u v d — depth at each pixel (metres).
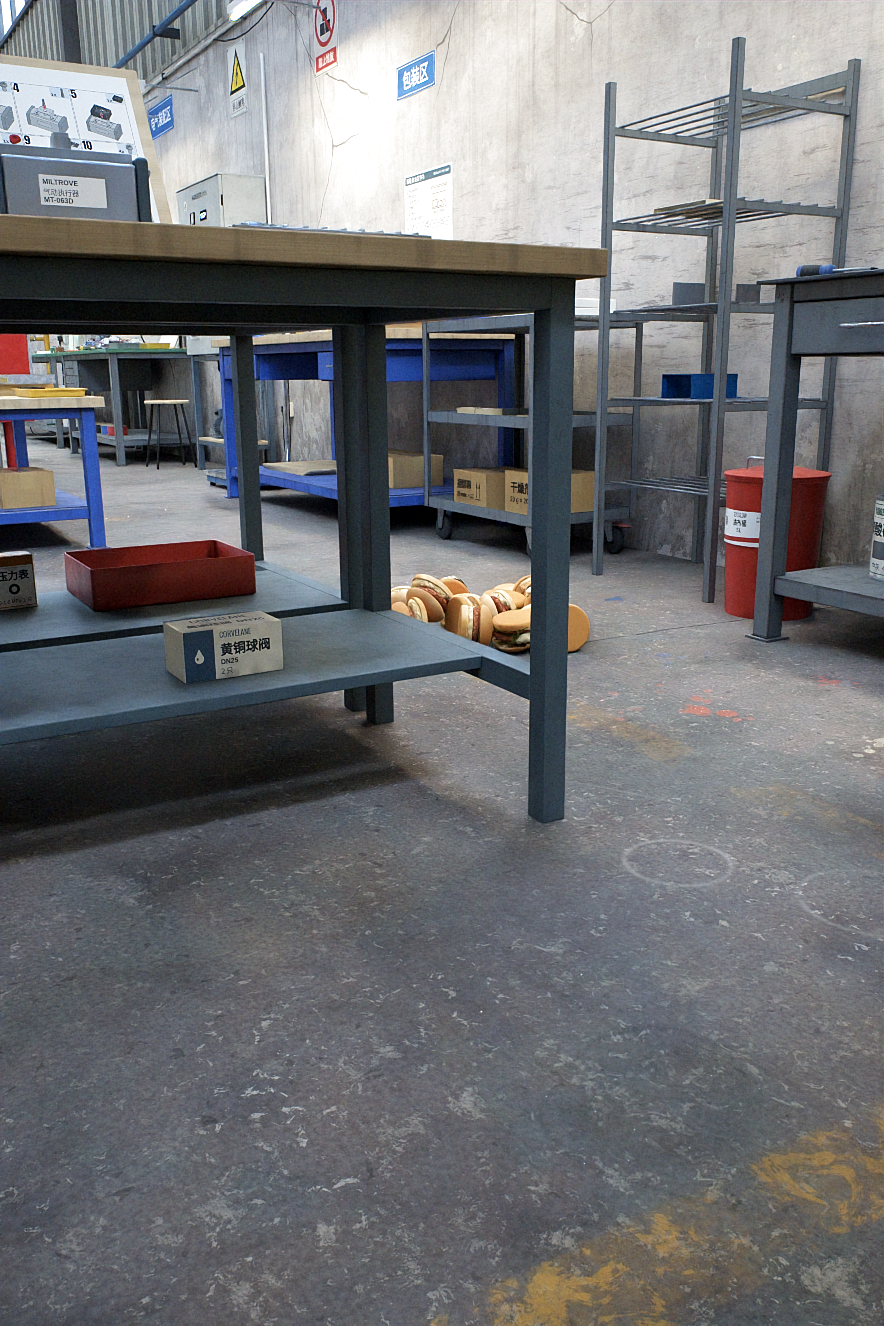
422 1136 0.973
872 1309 0.791
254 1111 1.008
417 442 5.427
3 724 1.403
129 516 5.134
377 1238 0.859
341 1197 0.902
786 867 1.489
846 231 3.106
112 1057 1.089
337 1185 0.916
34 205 1.189
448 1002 1.179
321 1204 0.895
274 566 2.516
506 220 4.529
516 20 4.291
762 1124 0.985
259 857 1.533
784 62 3.227
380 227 5.452
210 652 1.586
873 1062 1.072
